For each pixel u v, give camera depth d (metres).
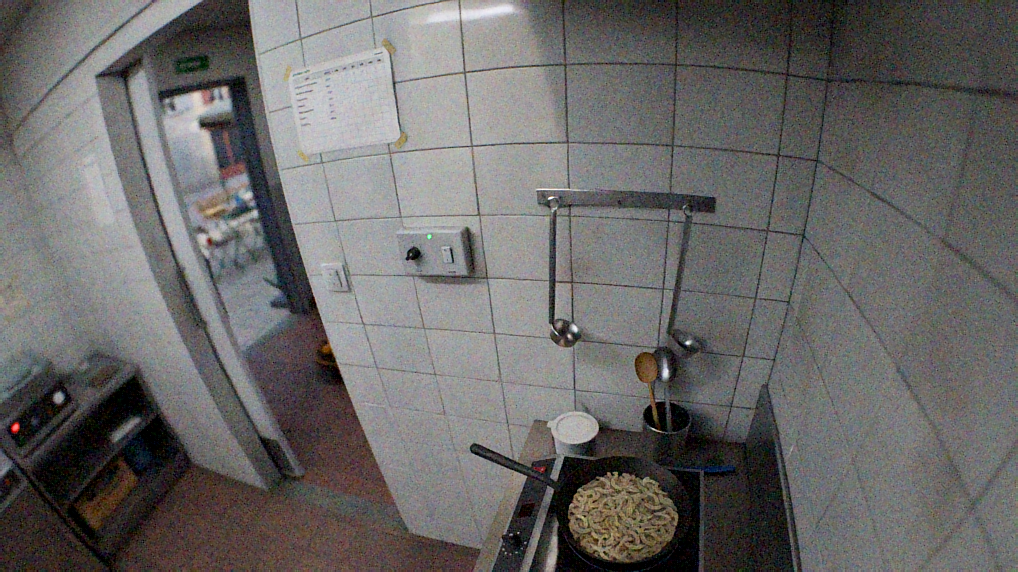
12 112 0.914
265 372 2.931
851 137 0.551
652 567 0.761
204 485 2.023
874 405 0.479
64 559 1.162
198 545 1.705
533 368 1.151
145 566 1.554
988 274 0.273
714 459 1.102
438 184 0.906
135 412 1.851
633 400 1.143
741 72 0.657
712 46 0.642
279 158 0.928
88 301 1.527
